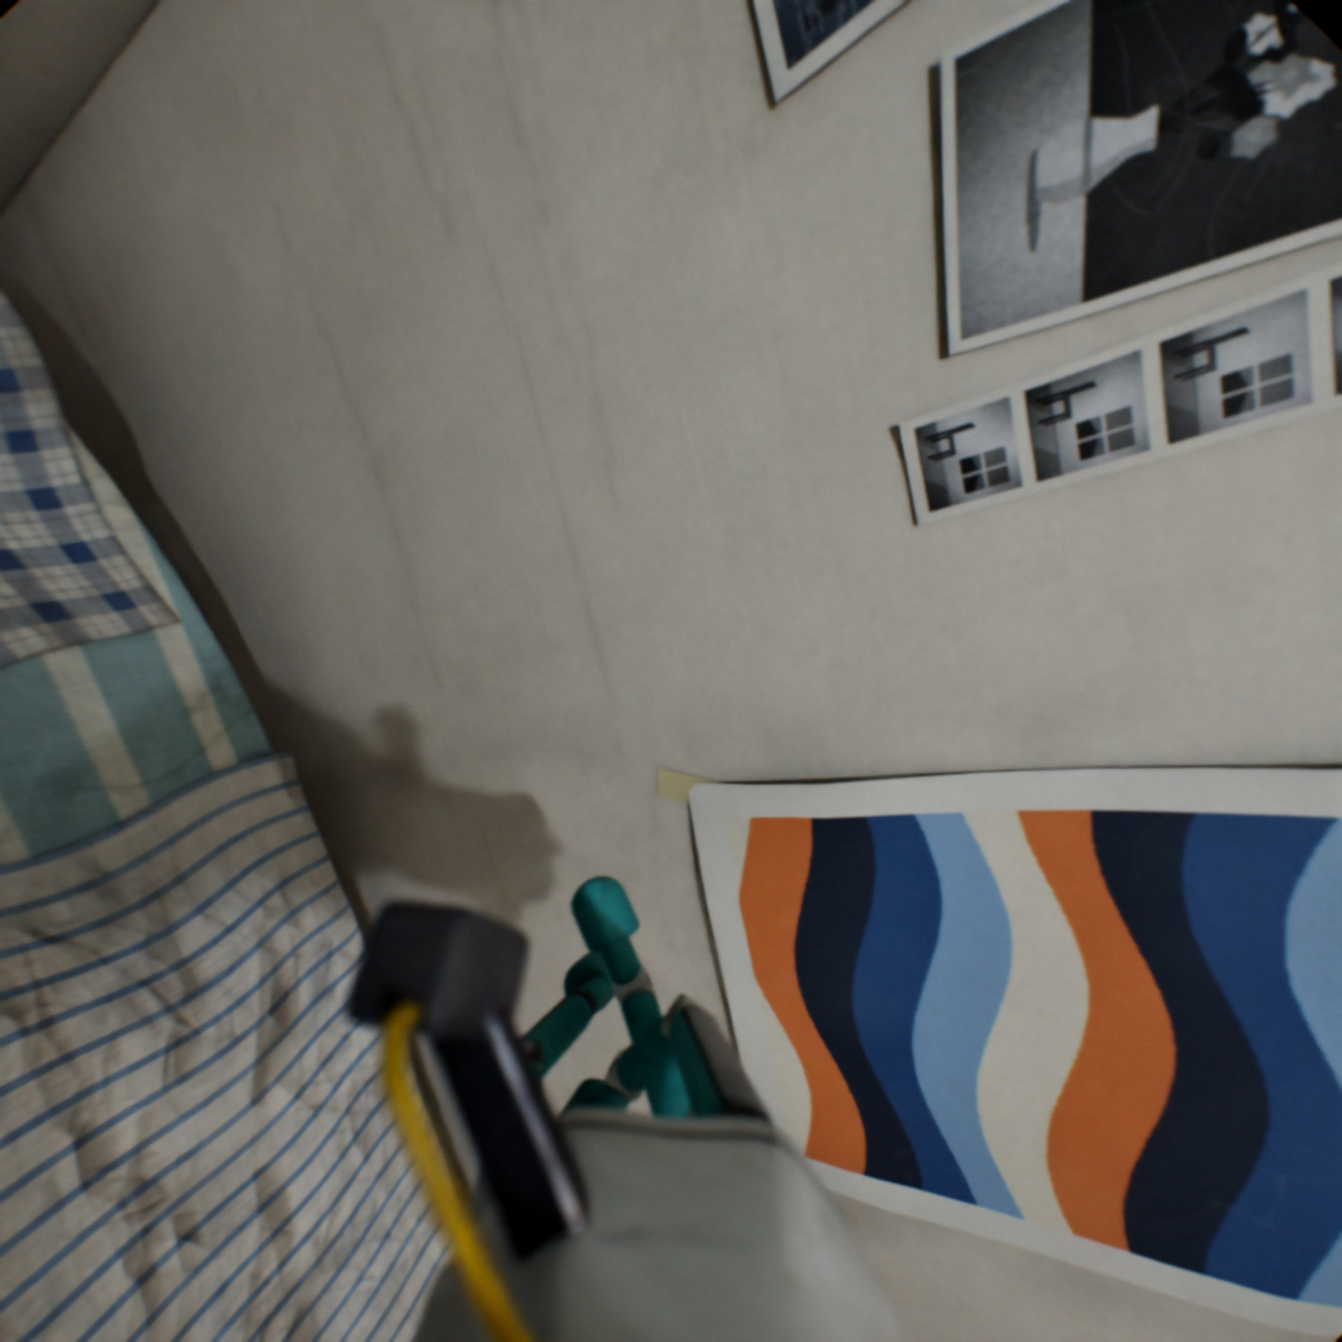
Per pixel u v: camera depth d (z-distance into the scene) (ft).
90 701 1.021
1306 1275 0.894
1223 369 0.662
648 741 1.133
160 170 1.237
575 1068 1.515
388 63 0.970
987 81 0.673
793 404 0.860
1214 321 0.656
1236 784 0.754
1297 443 0.661
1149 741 0.794
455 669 1.291
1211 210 0.634
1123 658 0.780
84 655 1.022
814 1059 1.163
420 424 1.147
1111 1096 0.938
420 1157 0.217
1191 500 0.708
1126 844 0.831
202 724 1.167
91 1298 0.940
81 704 1.010
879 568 0.875
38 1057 0.917
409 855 1.551
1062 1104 0.977
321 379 1.219
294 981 1.257
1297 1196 0.870
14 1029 0.899
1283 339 0.639
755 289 0.837
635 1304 0.251
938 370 0.775
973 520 0.806
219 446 1.410
